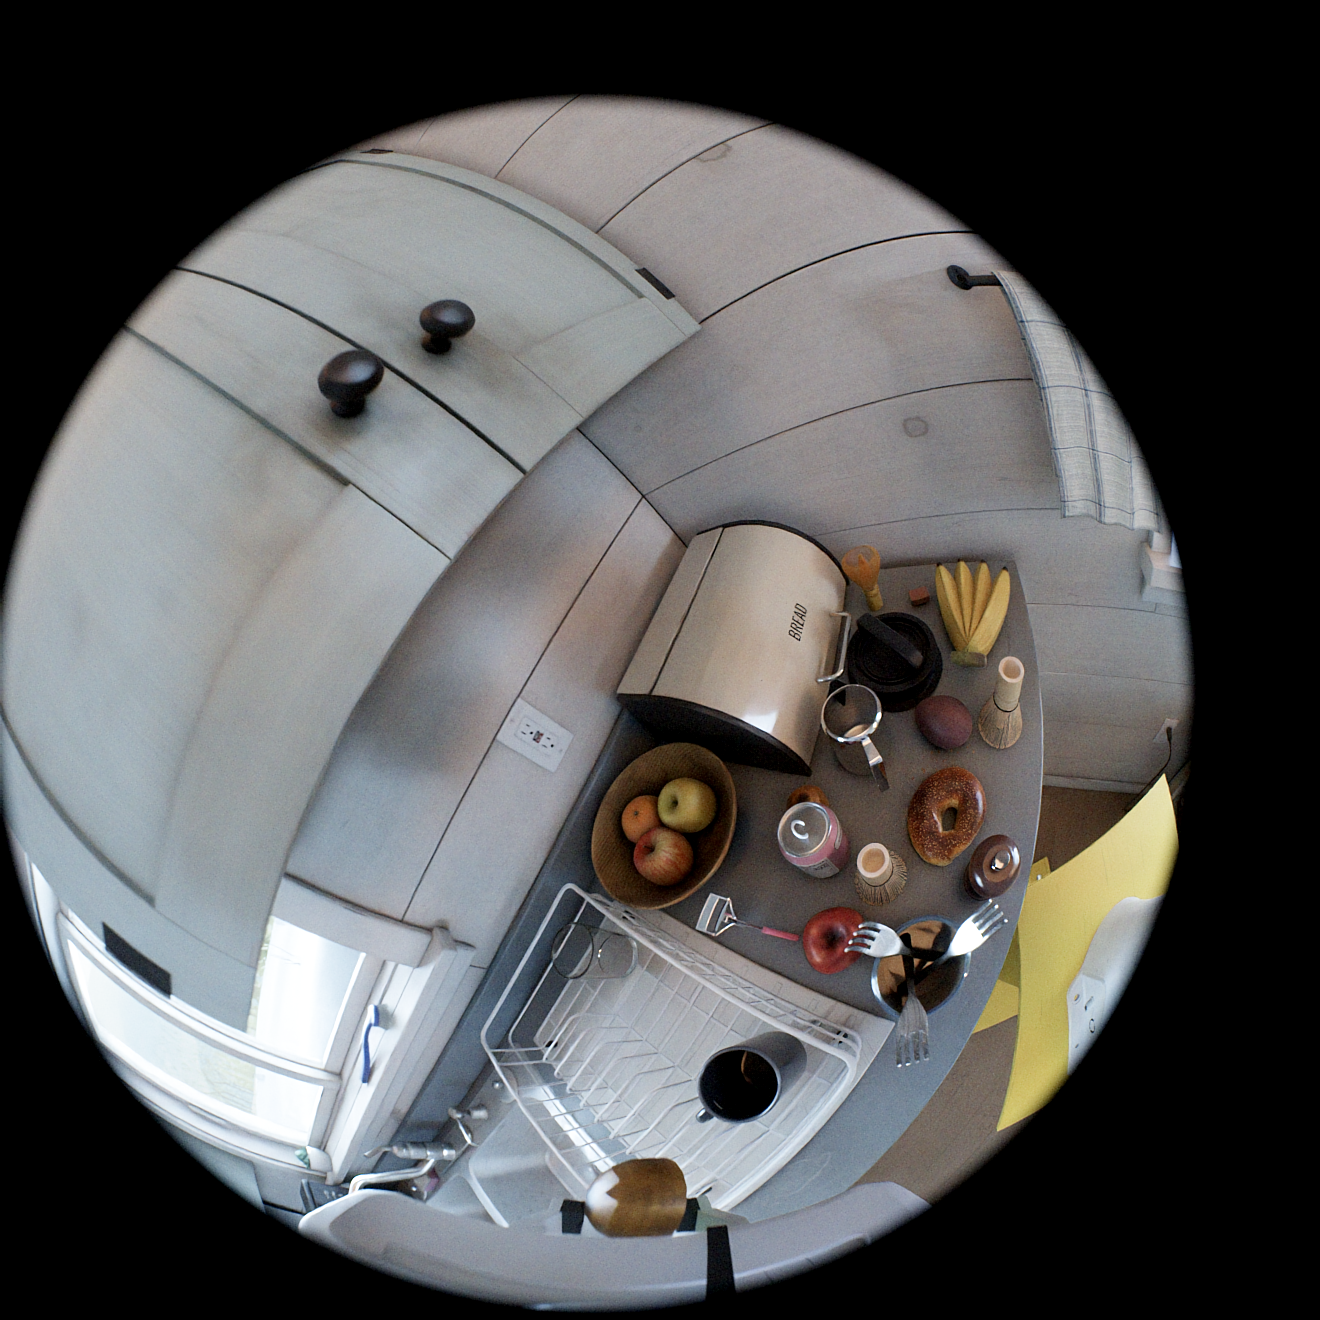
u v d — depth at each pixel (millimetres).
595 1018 424
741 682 426
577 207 156
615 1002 423
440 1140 375
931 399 208
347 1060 408
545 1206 228
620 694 524
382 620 150
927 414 230
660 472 583
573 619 584
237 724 112
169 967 63
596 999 446
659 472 584
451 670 477
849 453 362
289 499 121
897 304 127
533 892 545
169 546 82
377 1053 369
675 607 543
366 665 148
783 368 305
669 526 726
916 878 260
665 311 250
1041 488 159
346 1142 242
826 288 166
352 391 102
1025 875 154
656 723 541
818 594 469
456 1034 456
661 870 423
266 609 117
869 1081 155
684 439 495
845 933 252
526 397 179
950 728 268
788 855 303
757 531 517
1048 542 201
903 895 262
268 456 108
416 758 454
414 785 452
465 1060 456
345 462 128
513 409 176
